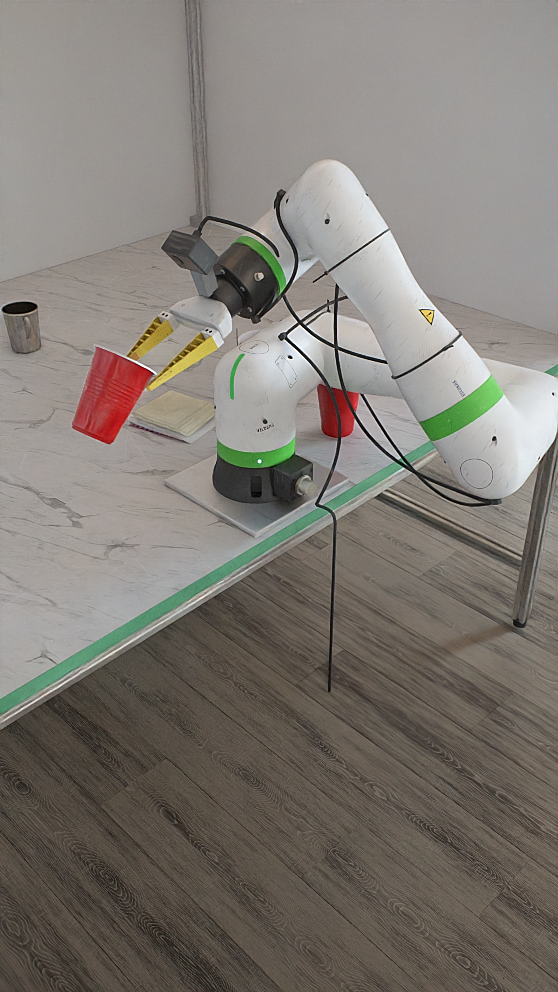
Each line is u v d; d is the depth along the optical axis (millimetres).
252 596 2700
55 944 1838
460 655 2496
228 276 1370
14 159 2364
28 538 1531
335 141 2407
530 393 1415
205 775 2171
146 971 1793
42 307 2329
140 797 2121
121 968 1798
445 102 2141
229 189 2753
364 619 2616
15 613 1378
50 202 2483
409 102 2207
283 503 1593
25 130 2355
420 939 1843
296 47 2375
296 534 1604
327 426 1784
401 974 1786
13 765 2199
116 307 2329
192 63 2620
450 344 1306
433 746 2240
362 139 2345
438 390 1310
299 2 2314
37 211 2466
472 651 2508
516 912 1889
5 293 2405
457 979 1778
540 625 2593
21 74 2293
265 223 1392
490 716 2318
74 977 1784
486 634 2563
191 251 1289
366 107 2298
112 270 2540
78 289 2427
